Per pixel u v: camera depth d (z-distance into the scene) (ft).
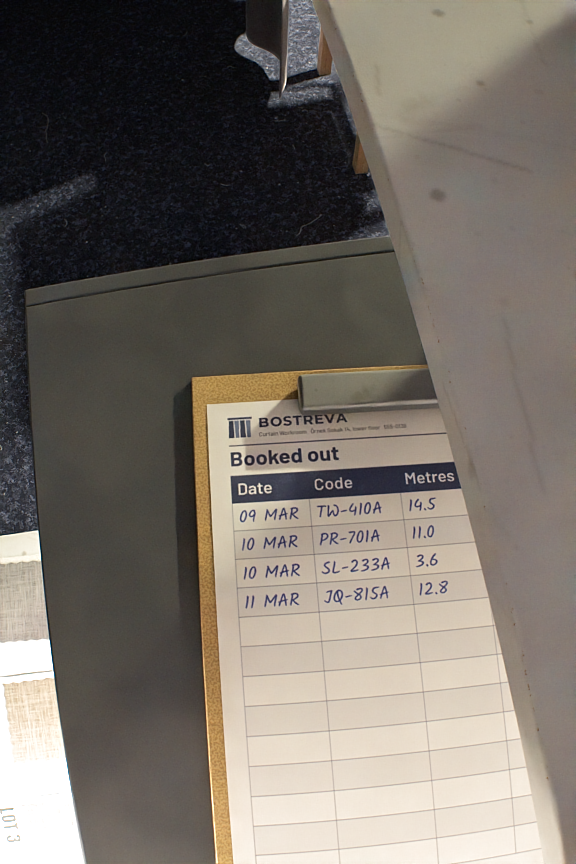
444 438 1.786
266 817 1.489
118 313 1.904
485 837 1.474
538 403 0.882
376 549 1.692
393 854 1.463
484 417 0.874
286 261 1.964
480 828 1.481
